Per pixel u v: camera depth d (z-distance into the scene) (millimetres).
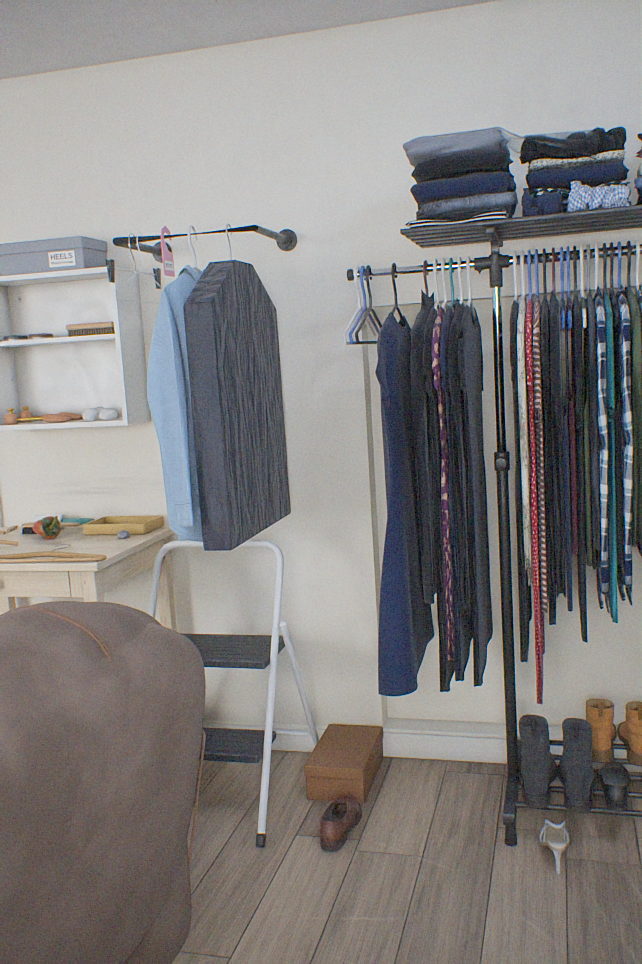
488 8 2538
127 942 1618
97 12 2441
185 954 2019
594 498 2173
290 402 2853
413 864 2312
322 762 2674
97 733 1372
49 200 2962
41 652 1369
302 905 2169
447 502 2304
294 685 2992
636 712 2503
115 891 1519
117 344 2790
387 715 3012
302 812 2607
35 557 2603
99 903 1477
